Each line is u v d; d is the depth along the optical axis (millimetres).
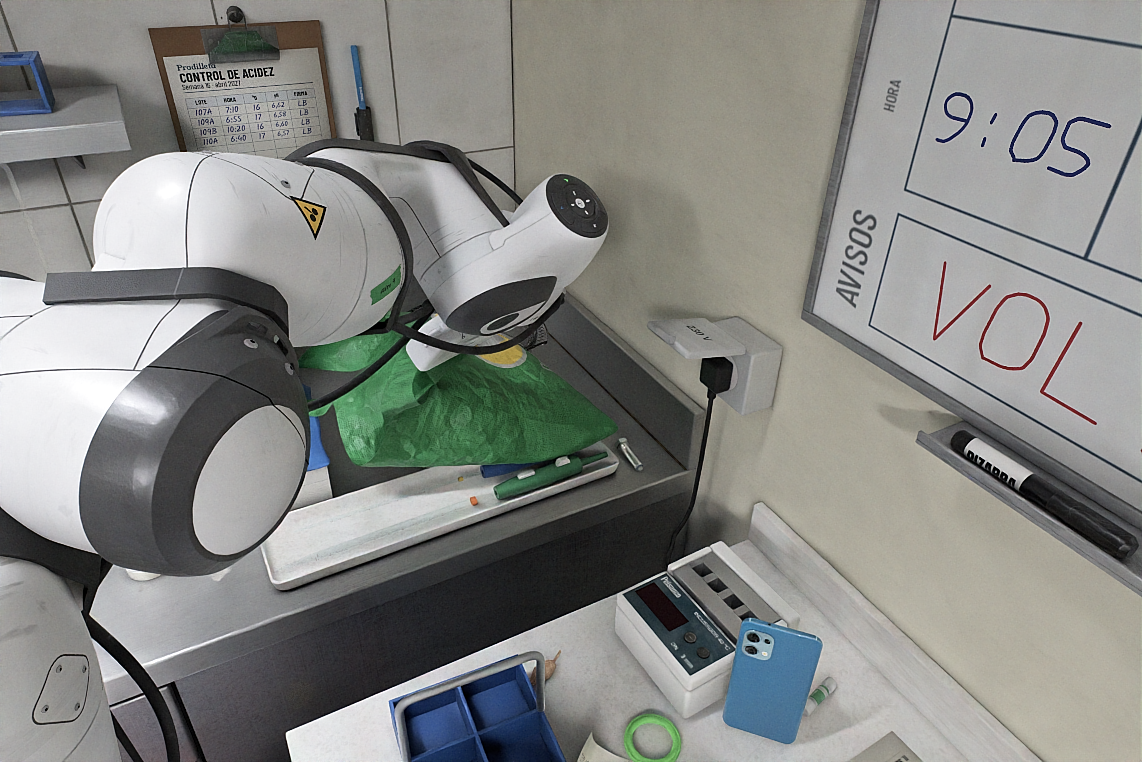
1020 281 593
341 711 793
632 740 767
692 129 931
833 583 878
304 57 1157
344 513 1004
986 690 741
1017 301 599
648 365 1141
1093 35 509
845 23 699
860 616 851
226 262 367
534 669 824
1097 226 534
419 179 662
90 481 294
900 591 810
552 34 1179
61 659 333
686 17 892
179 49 1080
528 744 763
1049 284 573
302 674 932
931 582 769
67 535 316
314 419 1061
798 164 791
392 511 1009
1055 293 571
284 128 1191
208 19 1089
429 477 1058
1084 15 511
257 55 1119
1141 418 540
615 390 1232
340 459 1101
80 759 352
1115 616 610
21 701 315
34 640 318
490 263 668
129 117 1101
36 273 1141
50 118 918
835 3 703
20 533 320
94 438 295
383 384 1011
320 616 895
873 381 772
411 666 1021
